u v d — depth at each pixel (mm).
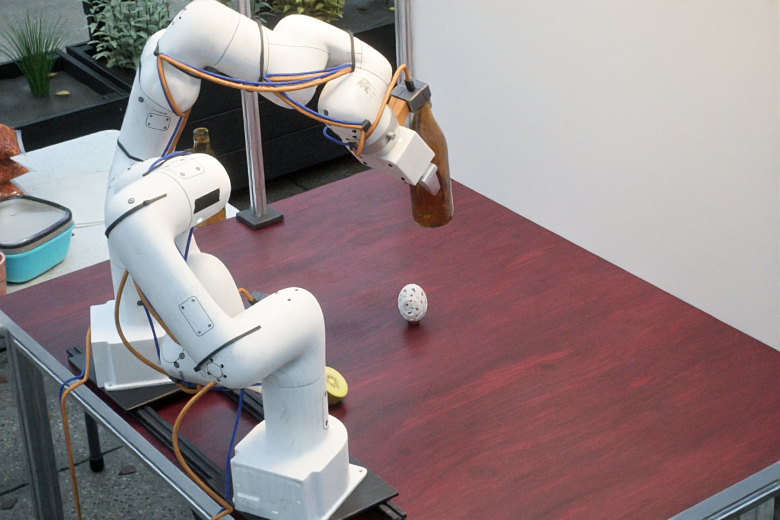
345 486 2134
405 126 3043
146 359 2187
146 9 4584
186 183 2005
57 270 2915
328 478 2083
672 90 2470
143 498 3570
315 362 2046
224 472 2204
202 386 2204
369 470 2186
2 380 4004
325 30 2246
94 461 3649
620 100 2570
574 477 2202
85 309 2640
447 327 2551
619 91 2566
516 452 2256
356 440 2294
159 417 2325
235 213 3086
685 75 2438
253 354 1951
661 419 2313
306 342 2019
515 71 2761
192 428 2334
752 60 2322
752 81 2334
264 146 4757
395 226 2853
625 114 2571
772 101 2315
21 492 3607
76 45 4782
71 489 3609
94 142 3389
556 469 2219
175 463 2262
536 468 2222
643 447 2256
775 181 2358
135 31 4802
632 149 2583
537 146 2775
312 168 4990
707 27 2372
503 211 2888
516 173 2845
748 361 2437
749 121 2362
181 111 2232
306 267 2735
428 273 2703
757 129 2355
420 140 2330
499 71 2796
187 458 2245
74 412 3873
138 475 3644
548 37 2664
